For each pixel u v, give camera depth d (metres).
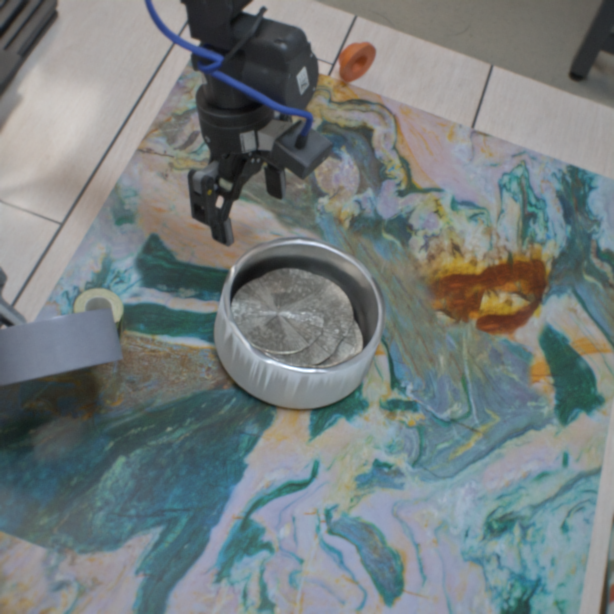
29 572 0.985
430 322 1.236
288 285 1.169
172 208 1.261
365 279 1.163
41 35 1.372
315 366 1.126
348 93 1.428
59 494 1.033
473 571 1.068
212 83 0.984
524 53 2.914
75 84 1.346
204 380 1.136
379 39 1.504
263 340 1.120
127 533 1.024
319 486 1.090
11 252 1.184
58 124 1.303
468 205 1.352
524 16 3.007
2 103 1.306
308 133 0.984
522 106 1.479
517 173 1.401
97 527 1.022
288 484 1.085
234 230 1.259
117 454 1.069
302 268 1.207
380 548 1.064
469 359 1.216
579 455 1.170
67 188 1.250
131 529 1.027
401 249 1.290
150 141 1.314
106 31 1.411
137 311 1.170
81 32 1.401
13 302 1.148
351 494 1.091
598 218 1.382
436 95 1.460
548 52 2.936
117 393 1.108
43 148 1.277
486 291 1.278
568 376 1.228
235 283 1.152
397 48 1.500
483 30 2.938
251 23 0.948
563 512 1.125
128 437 1.081
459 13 2.961
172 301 1.186
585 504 1.136
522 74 2.862
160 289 1.192
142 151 1.303
